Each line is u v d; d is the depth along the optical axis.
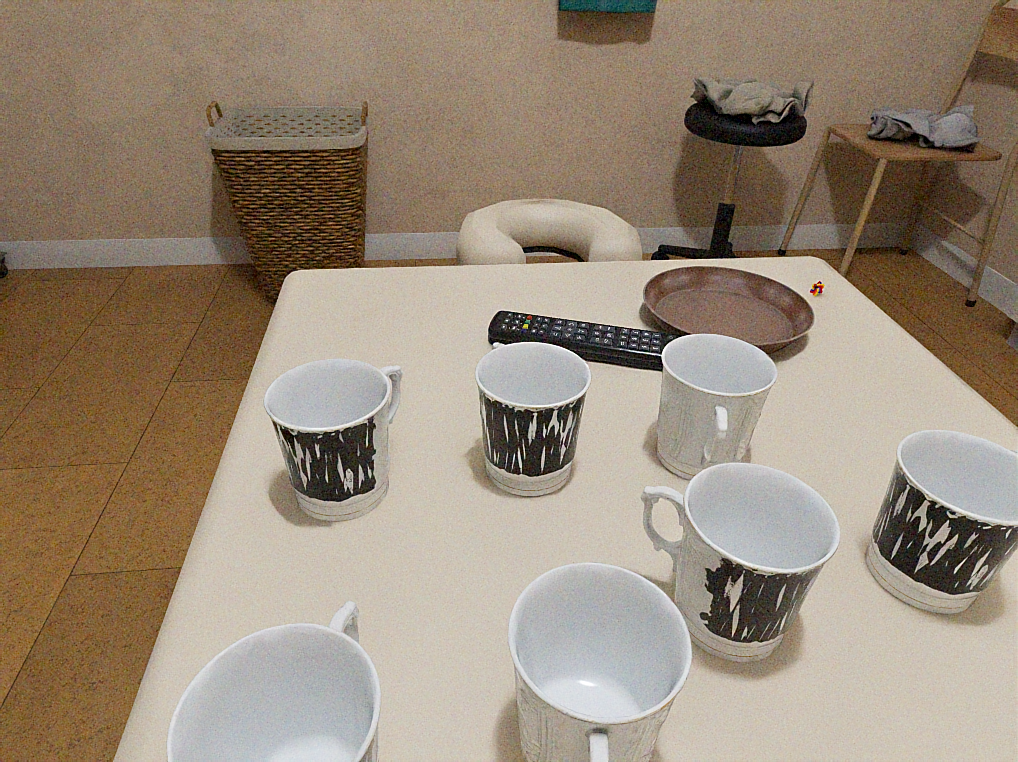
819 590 0.449
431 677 0.392
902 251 2.449
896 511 0.427
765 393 0.490
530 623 0.343
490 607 0.432
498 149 2.156
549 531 0.486
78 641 1.097
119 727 0.985
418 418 0.591
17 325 1.902
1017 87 2.032
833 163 2.311
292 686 0.330
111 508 1.339
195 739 0.288
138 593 1.176
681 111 2.155
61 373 1.715
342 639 0.310
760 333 0.717
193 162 2.074
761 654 0.402
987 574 0.412
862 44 2.103
